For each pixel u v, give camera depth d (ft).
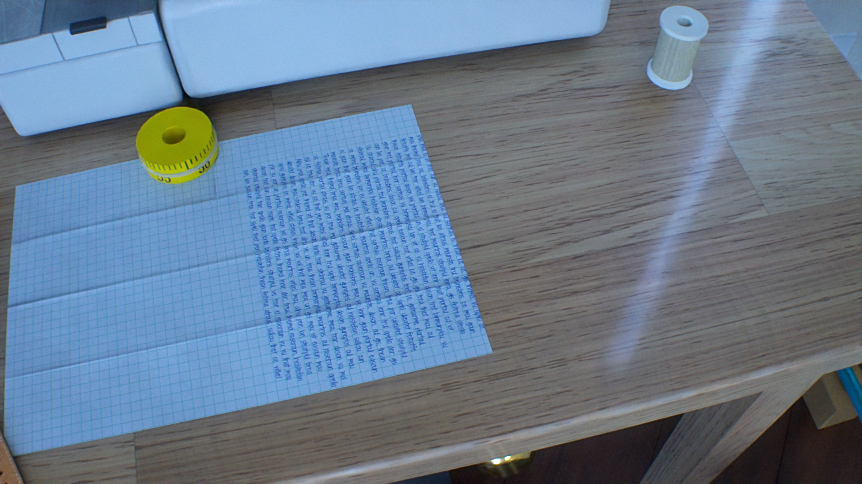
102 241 1.340
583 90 1.556
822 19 3.235
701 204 1.400
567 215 1.382
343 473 1.124
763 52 1.636
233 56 1.425
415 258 1.328
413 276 1.308
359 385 1.199
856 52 3.474
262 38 1.408
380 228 1.361
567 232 1.362
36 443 1.129
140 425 1.152
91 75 1.372
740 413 1.869
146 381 1.193
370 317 1.264
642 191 1.415
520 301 1.285
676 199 1.406
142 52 1.363
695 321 1.266
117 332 1.240
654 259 1.333
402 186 1.413
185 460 1.125
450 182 1.420
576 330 1.256
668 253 1.340
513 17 1.510
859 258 1.338
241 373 1.205
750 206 1.400
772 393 1.769
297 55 1.462
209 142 1.402
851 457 3.603
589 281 1.307
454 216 1.378
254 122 1.499
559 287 1.300
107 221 1.364
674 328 1.259
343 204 1.389
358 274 1.309
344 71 1.531
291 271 1.310
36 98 1.378
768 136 1.498
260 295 1.284
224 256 1.326
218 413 1.167
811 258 1.337
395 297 1.285
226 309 1.268
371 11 1.419
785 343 1.243
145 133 1.411
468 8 1.466
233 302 1.276
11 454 1.113
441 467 1.187
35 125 1.430
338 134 1.481
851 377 3.511
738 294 1.295
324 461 1.130
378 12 1.425
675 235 1.361
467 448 1.150
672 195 1.411
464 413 1.175
